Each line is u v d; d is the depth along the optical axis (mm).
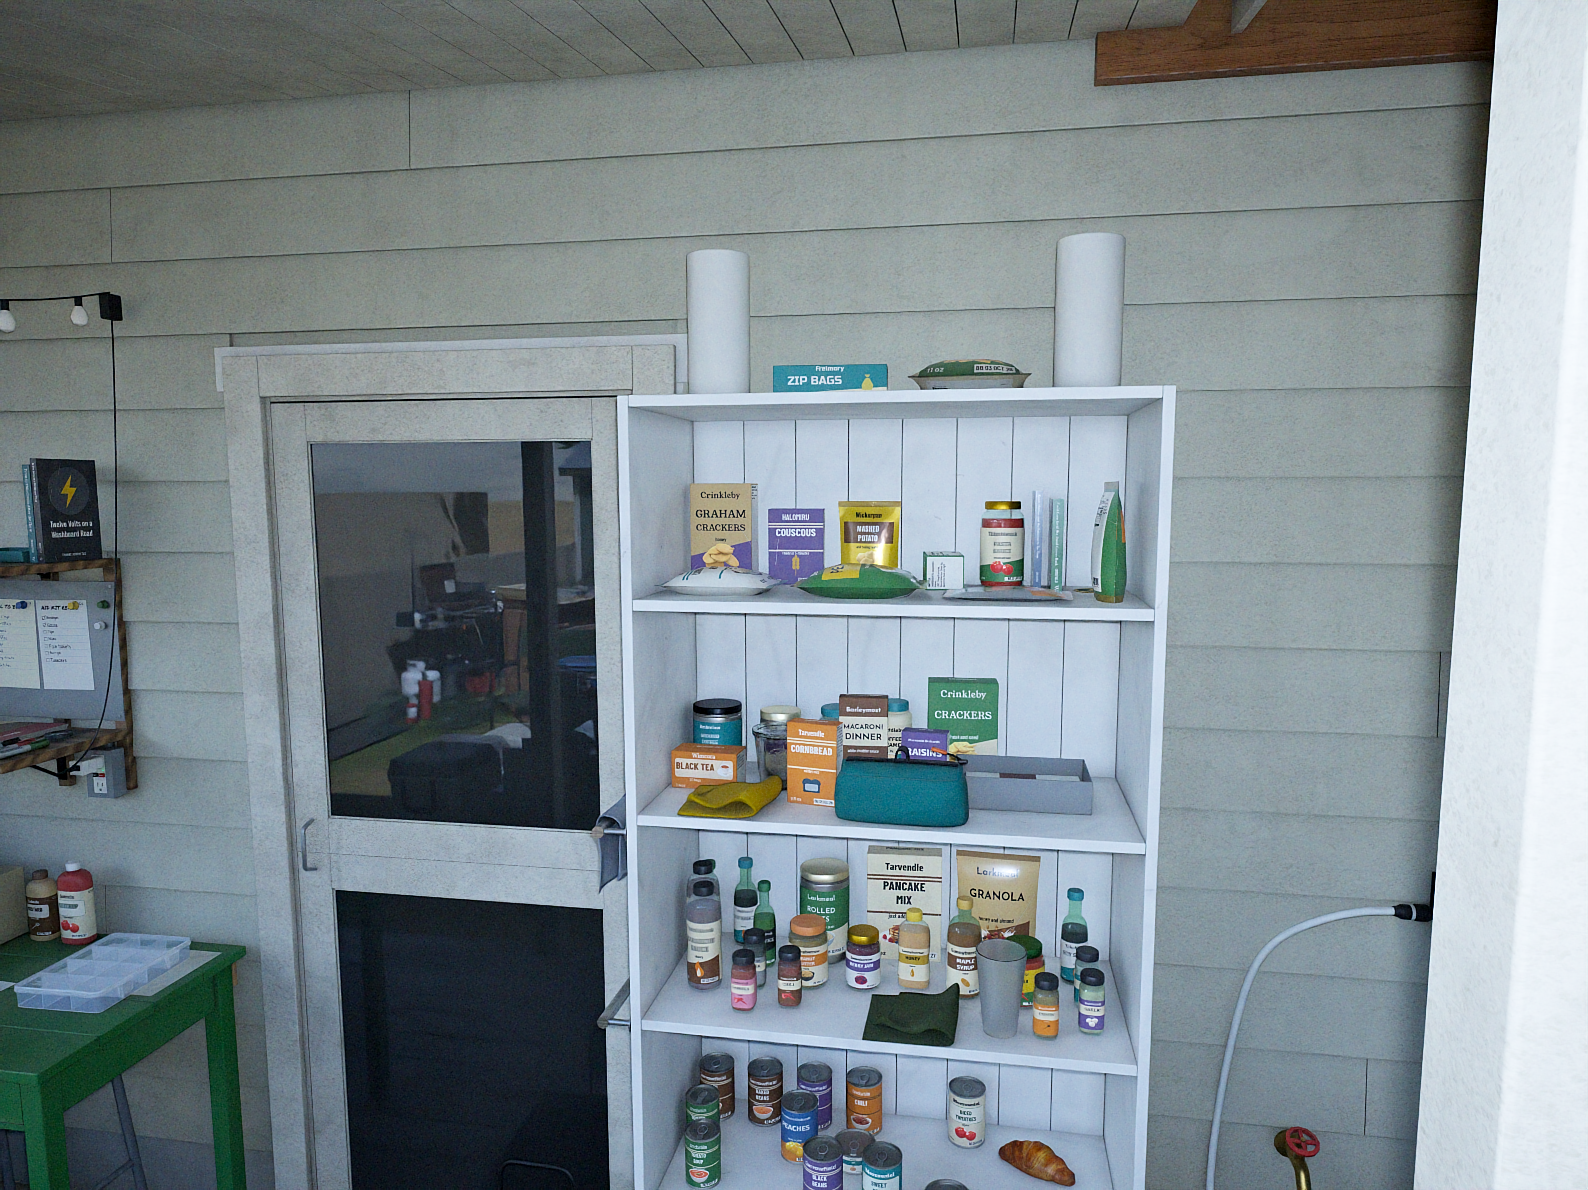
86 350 2371
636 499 1760
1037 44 1943
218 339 2310
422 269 2205
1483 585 501
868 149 2018
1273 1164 2099
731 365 1893
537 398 2223
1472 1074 503
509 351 2162
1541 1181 473
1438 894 544
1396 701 1957
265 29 1735
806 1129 2013
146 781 2472
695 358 1901
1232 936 2061
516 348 2161
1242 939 2058
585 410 2166
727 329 1882
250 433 2289
